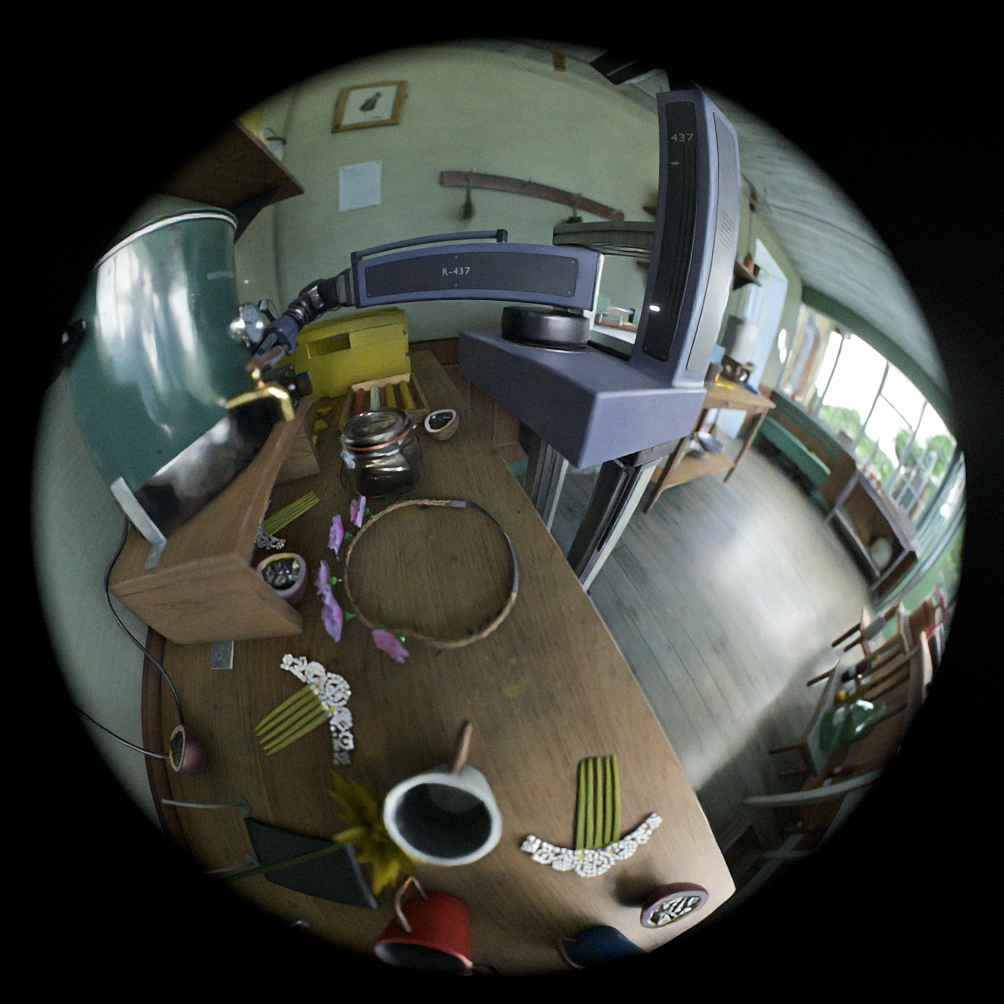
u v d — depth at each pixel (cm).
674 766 12.4
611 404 23.6
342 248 54.5
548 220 67.1
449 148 34.6
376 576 25.5
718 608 100.2
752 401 101.8
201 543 11.3
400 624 22.2
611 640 21.8
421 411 45.2
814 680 52.6
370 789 10.4
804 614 87.3
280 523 28.9
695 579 112.9
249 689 14.4
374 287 33.1
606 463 51.4
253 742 10.9
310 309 36.8
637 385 25.8
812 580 103.7
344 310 71.9
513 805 11.7
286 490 33.6
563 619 23.4
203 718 9.8
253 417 17.0
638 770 12.9
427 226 59.6
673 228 15.8
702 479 175.5
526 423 34.2
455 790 12.2
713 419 263.9
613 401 23.4
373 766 12.9
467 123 25.3
